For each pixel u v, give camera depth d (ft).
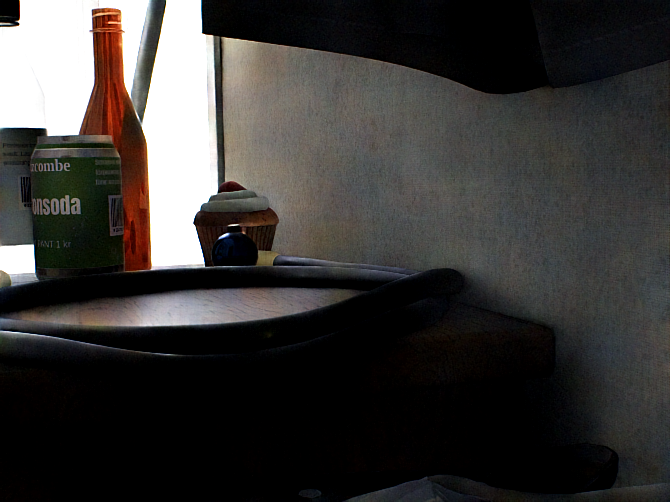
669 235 1.432
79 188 2.210
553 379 1.761
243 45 3.880
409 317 1.552
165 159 7.404
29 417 1.350
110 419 1.391
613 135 1.552
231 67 4.100
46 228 2.225
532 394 1.835
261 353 1.382
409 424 1.599
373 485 1.357
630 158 1.513
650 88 1.458
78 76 9.186
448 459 1.629
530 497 1.061
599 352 1.618
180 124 7.590
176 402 1.420
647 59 1.117
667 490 1.105
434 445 1.618
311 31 1.509
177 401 1.421
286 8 1.512
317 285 2.258
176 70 7.432
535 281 1.805
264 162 3.653
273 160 3.529
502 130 1.897
